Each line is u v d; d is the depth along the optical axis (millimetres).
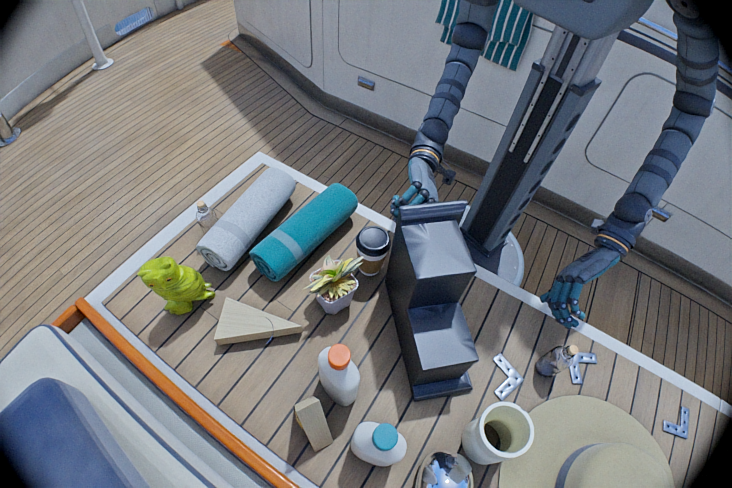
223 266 684
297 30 1876
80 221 1499
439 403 590
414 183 618
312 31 1777
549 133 840
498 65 1361
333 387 506
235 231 680
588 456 479
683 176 1215
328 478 516
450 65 746
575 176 1495
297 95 2117
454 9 1232
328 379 500
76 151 1764
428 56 1499
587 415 573
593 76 736
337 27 1646
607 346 665
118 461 359
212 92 2106
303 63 1997
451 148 1764
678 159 571
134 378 582
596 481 439
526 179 961
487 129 1587
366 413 575
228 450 534
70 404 370
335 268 617
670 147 578
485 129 1593
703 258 1365
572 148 1421
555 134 828
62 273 1343
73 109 1982
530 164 926
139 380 581
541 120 840
